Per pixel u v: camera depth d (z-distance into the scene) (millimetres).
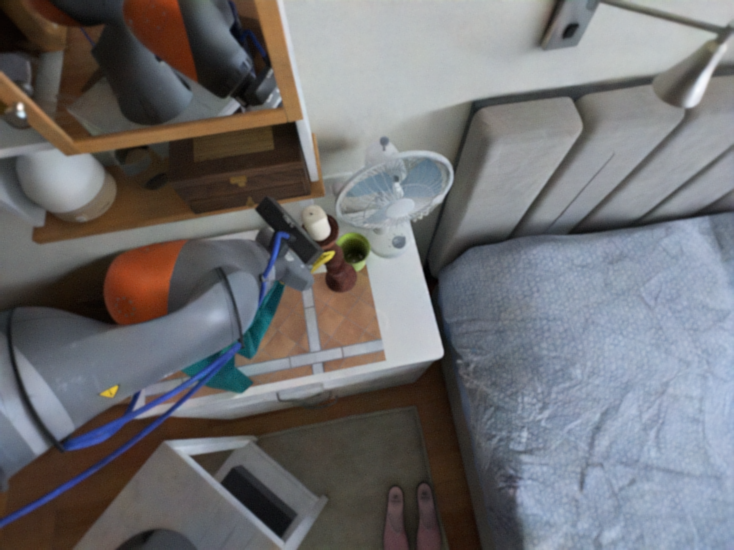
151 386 970
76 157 686
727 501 967
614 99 833
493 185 960
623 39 770
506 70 786
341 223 1137
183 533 852
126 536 851
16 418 325
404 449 1602
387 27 652
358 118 829
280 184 725
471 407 1164
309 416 1657
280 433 1628
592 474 981
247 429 1640
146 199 775
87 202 713
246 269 528
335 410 1665
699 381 995
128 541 828
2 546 1493
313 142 823
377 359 990
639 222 1340
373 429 1631
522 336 1018
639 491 977
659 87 684
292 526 1377
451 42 702
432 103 830
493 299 1073
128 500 877
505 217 1134
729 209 1347
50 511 1535
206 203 734
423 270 1692
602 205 1173
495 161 869
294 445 1611
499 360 1041
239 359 993
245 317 485
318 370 981
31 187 662
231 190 712
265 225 1153
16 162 659
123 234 1057
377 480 1561
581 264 1055
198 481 889
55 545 1493
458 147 986
